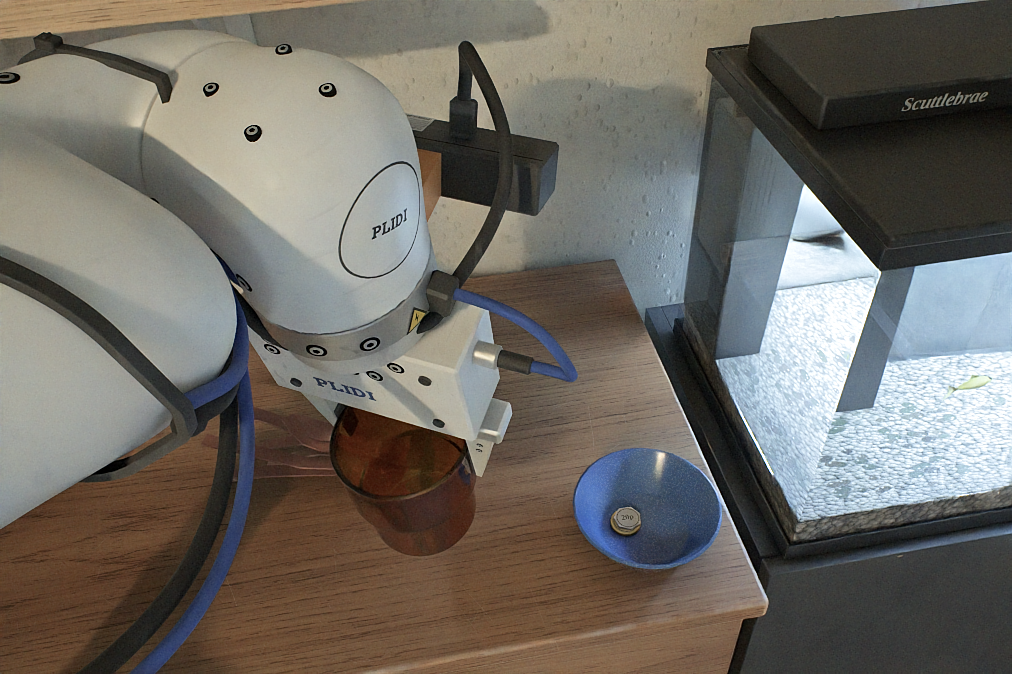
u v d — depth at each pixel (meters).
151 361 0.207
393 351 0.335
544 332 0.326
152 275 0.207
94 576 0.619
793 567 0.690
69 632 0.586
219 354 0.230
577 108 0.785
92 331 0.190
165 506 0.666
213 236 0.275
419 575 0.607
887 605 0.756
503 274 0.878
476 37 0.724
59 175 0.212
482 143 0.376
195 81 0.267
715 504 0.601
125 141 0.275
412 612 0.584
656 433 0.700
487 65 0.743
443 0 0.698
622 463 0.642
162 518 0.657
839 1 0.757
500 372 0.765
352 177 0.256
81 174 0.217
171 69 0.274
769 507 0.709
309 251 0.262
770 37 0.618
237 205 0.252
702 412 0.822
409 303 0.317
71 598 0.606
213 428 0.729
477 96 0.761
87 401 0.197
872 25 0.626
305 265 0.267
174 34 0.285
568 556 0.613
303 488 0.673
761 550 0.700
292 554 0.626
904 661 0.848
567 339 0.795
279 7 0.434
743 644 0.778
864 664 0.837
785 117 0.577
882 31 0.616
